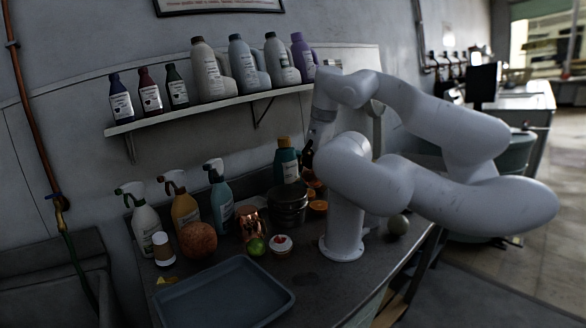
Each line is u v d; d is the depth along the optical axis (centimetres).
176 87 62.5
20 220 70.8
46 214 72.6
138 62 68.7
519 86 94.1
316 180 56.8
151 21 66.9
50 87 64.2
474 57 97.2
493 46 200.9
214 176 65.8
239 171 85.8
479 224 14.5
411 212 41.3
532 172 56.2
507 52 182.8
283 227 61.0
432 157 76.4
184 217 64.6
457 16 129.4
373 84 33.2
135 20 65.7
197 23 70.2
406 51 104.7
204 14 69.9
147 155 76.3
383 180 24.6
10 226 70.3
